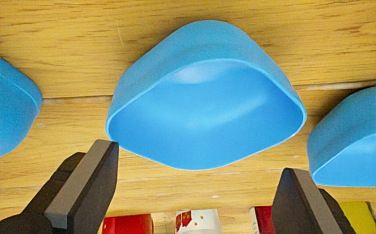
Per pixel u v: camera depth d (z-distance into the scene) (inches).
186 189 14.91
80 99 8.61
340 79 8.61
